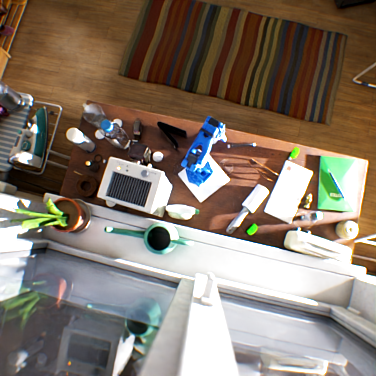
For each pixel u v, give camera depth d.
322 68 2.272
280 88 2.269
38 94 2.382
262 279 1.119
